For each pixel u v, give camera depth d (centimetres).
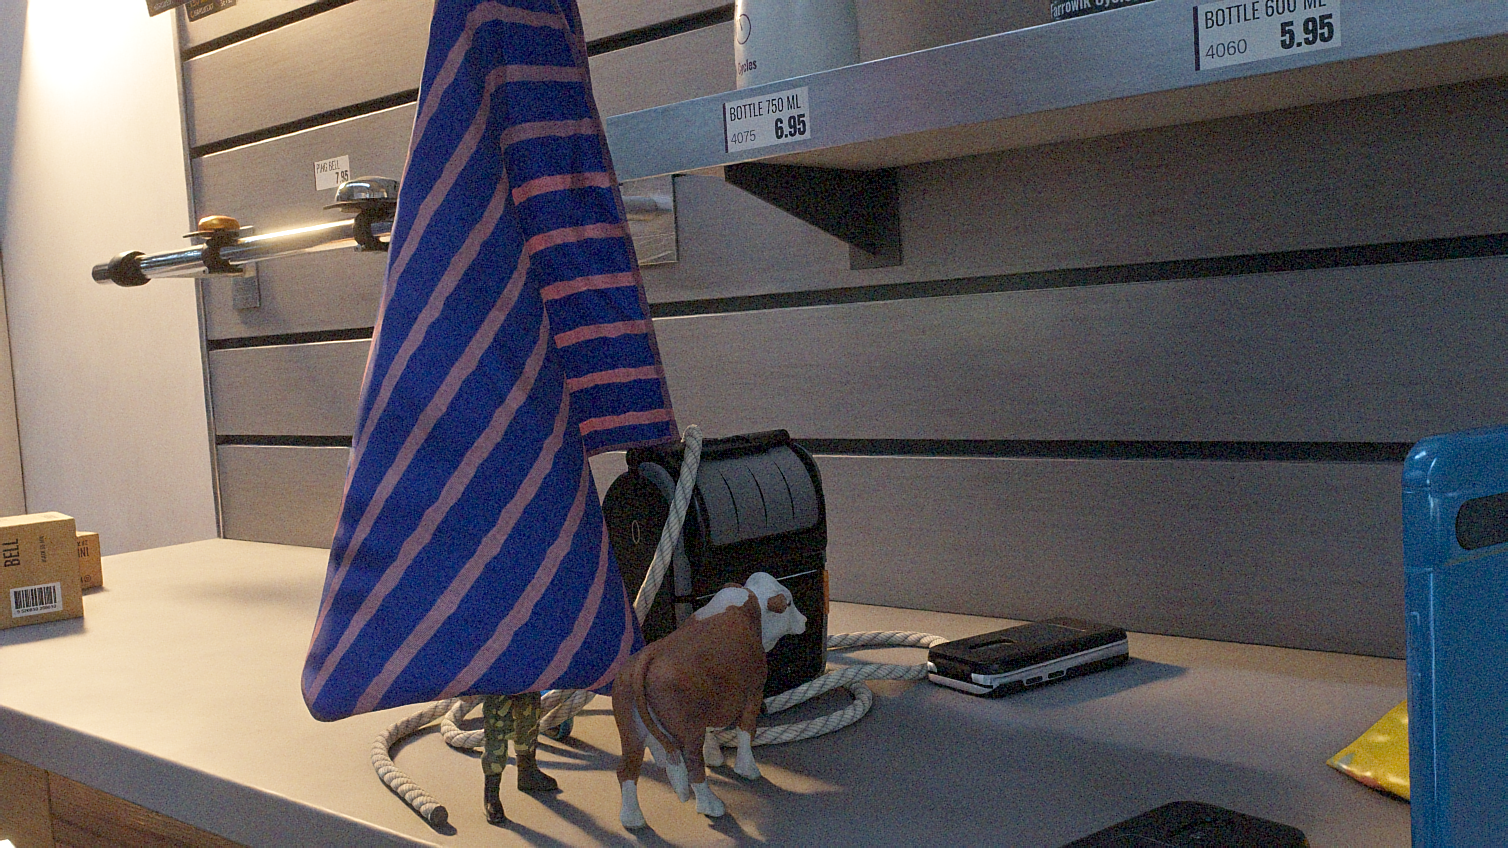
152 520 166.2
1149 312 78.0
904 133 66.9
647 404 69.0
